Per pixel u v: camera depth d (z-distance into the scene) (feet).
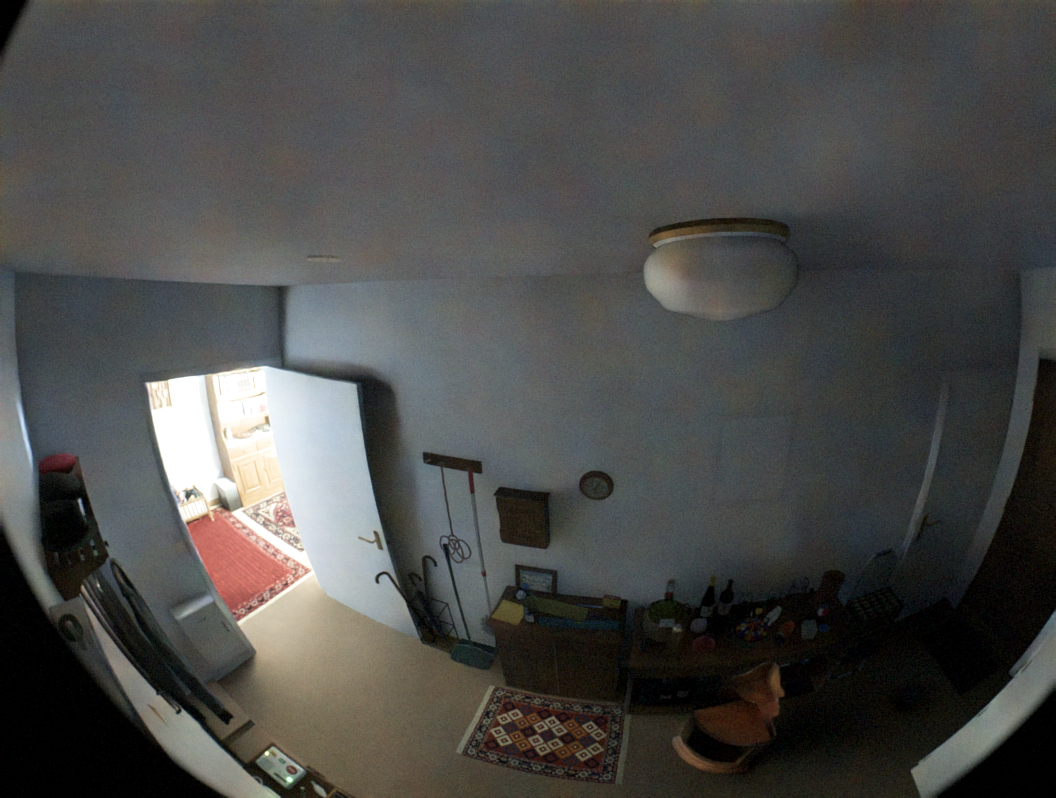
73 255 0.800
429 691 3.613
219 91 0.353
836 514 4.287
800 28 0.352
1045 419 2.343
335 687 2.860
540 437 5.216
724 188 1.145
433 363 5.563
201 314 4.302
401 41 0.397
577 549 5.056
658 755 2.251
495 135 0.756
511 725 3.067
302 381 5.595
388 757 1.591
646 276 1.946
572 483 5.108
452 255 2.797
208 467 7.629
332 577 5.567
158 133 0.361
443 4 0.339
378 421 5.764
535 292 5.287
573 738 2.817
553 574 5.039
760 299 1.594
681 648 3.625
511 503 5.006
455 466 5.399
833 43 0.361
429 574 5.561
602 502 5.016
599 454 5.052
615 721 3.224
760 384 4.674
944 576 3.355
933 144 0.560
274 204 1.029
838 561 4.179
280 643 3.340
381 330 5.772
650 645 3.794
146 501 2.166
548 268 4.173
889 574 3.564
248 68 0.336
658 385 4.938
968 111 0.377
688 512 4.774
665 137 0.777
